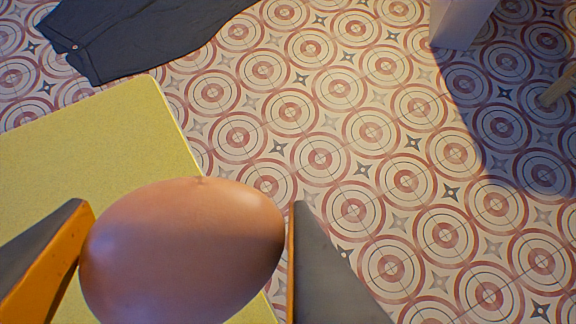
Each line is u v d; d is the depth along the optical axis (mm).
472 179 1237
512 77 1391
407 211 1194
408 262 1134
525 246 1155
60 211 101
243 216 91
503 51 1435
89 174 420
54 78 1373
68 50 1411
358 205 1200
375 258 1137
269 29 1467
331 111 1329
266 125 1306
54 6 1502
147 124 444
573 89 1373
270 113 1325
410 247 1151
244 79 1378
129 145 434
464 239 1161
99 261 88
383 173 1242
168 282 85
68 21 1463
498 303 1092
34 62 1399
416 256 1141
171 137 438
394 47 1438
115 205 97
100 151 430
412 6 1517
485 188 1225
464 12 1274
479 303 1092
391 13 1502
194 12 1479
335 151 1271
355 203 1202
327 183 1227
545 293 1103
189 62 1404
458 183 1231
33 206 405
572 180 1238
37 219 400
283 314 1076
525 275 1122
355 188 1221
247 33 1458
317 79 1380
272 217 95
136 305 86
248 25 1473
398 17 1494
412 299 1094
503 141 1290
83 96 1346
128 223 89
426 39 1454
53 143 434
